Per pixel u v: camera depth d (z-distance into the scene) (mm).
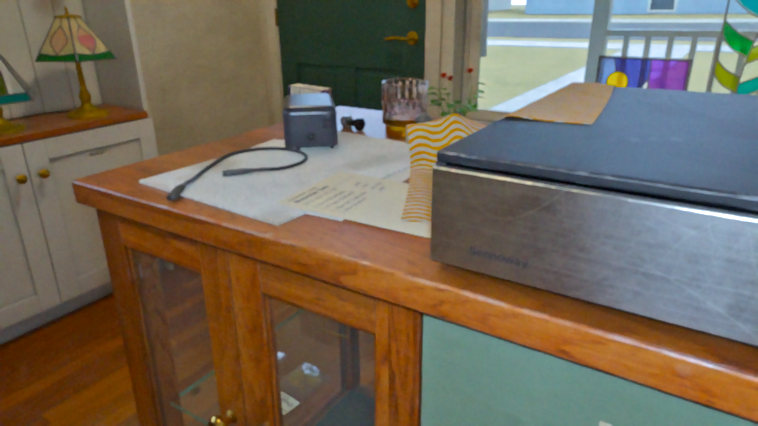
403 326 540
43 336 2048
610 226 400
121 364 1885
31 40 2118
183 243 698
